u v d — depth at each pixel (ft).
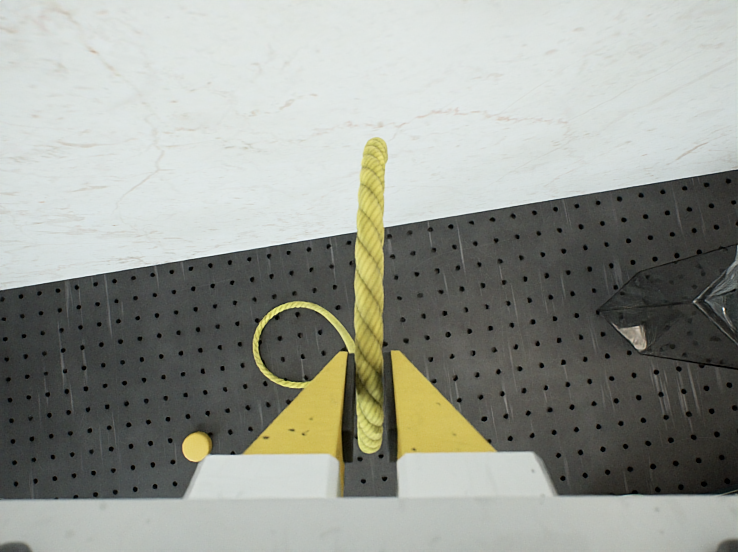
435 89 0.899
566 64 0.879
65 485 2.037
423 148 1.192
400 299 2.044
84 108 0.784
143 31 0.624
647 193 1.970
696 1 0.743
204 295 2.069
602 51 0.852
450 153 1.257
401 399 0.343
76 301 2.110
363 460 1.955
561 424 1.911
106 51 0.652
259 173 1.193
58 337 2.100
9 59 0.639
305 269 2.047
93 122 0.831
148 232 1.572
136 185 1.150
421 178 1.435
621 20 0.764
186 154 1.018
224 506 0.202
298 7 0.623
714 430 1.867
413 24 0.694
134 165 1.034
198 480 0.251
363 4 0.636
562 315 1.950
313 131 1.000
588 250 1.966
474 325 1.972
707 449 1.863
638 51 0.871
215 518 0.197
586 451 1.895
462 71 0.848
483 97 0.962
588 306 1.946
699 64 0.960
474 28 0.726
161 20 0.609
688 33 0.835
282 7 0.619
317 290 2.034
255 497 0.239
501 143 1.240
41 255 1.657
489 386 1.945
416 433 0.300
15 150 0.889
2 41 0.604
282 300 2.042
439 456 0.261
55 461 2.050
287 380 2.048
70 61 0.662
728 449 1.857
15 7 0.553
